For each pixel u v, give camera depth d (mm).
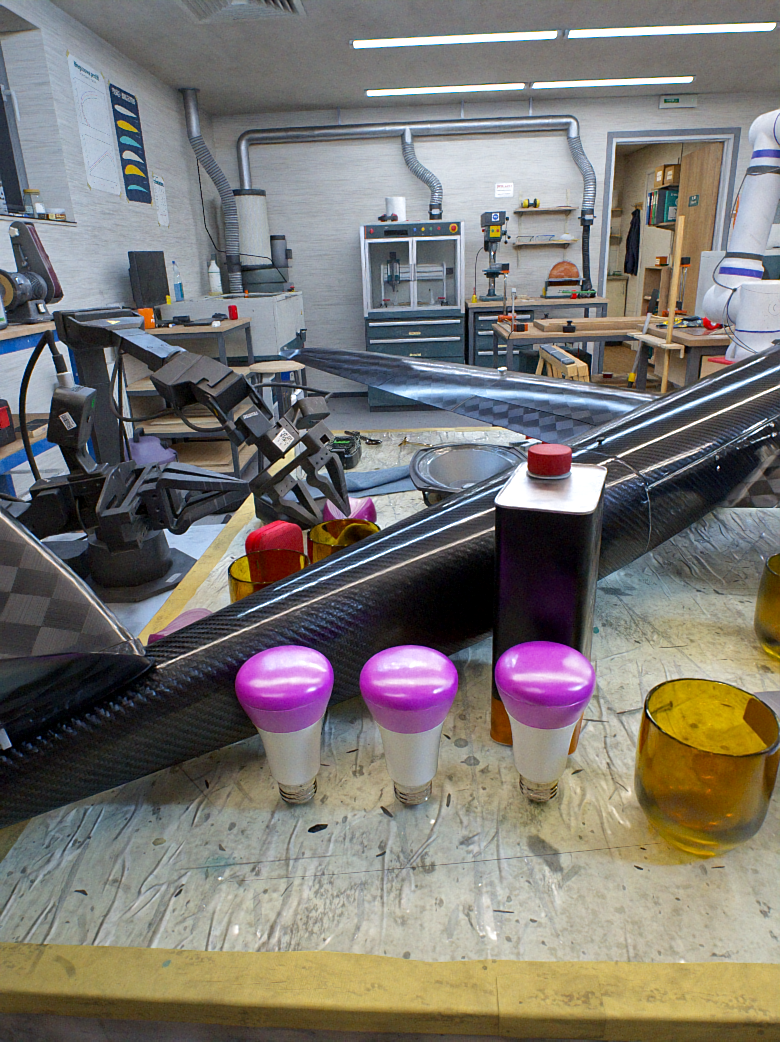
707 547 837
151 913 387
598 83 4878
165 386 844
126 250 3858
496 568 463
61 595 464
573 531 431
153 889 403
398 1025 336
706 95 5411
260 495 896
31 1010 351
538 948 359
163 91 4478
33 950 367
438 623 540
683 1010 325
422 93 5112
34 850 433
